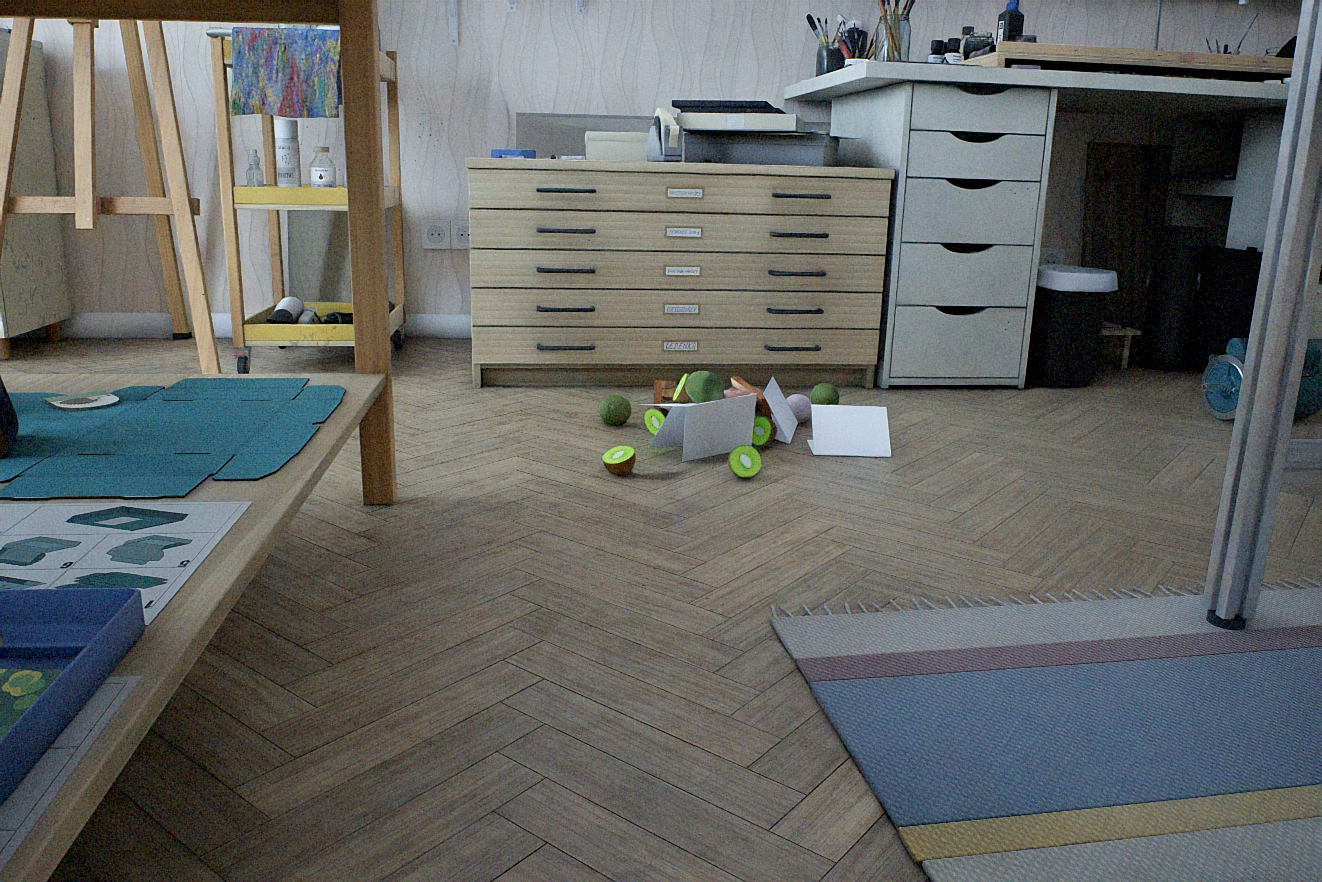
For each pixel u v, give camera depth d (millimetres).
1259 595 1218
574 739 888
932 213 2287
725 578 1252
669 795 811
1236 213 2661
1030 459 1820
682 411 1728
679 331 2287
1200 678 1006
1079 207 3072
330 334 2357
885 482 1661
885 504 1550
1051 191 3061
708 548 1350
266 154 2598
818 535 1412
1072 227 3098
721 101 2282
